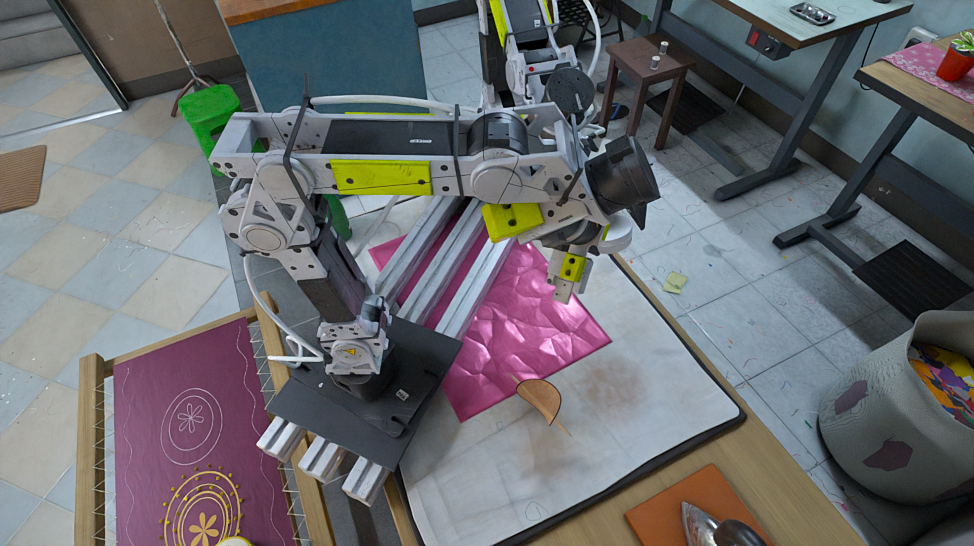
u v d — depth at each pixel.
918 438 1.234
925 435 1.217
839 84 2.153
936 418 1.183
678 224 2.150
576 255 0.578
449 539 0.700
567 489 0.736
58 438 1.647
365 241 0.606
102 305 1.973
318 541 0.789
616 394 0.824
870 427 1.332
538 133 0.479
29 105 2.851
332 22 1.746
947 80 1.432
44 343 1.873
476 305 0.920
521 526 0.707
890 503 1.456
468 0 3.298
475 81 2.873
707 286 1.947
